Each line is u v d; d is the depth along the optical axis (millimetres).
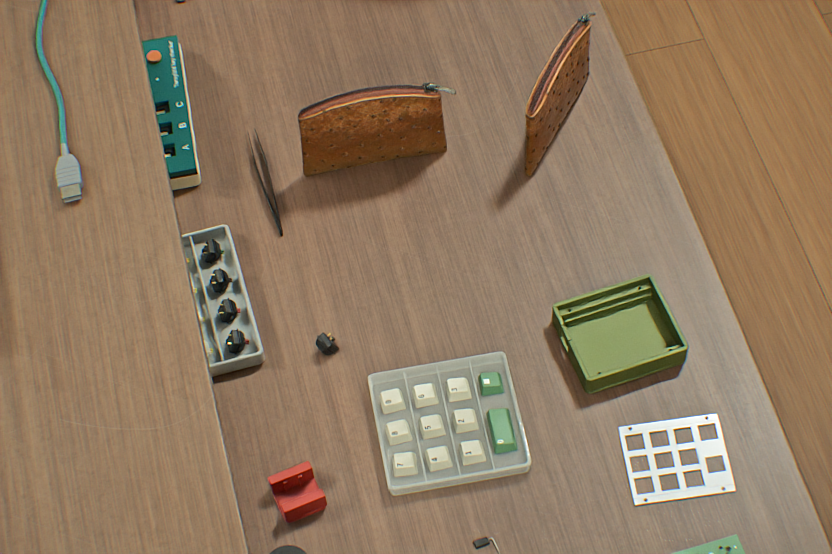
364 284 1433
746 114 2495
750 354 1377
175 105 1521
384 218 1470
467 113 1531
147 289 1024
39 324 1014
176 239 1044
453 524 1305
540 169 1492
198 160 1516
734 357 1376
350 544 1300
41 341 1007
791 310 2301
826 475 2159
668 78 2540
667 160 1491
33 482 954
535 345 1392
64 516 941
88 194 1067
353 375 1384
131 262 1036
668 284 1418
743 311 2304
